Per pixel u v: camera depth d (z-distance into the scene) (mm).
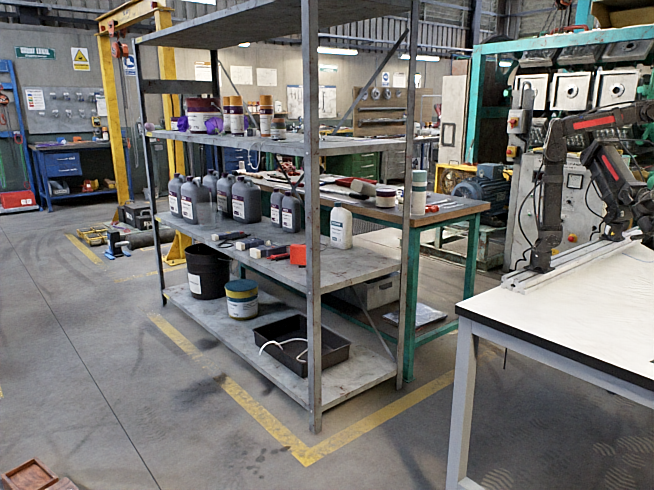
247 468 1847
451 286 3667
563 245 3366
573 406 2207
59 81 6631
